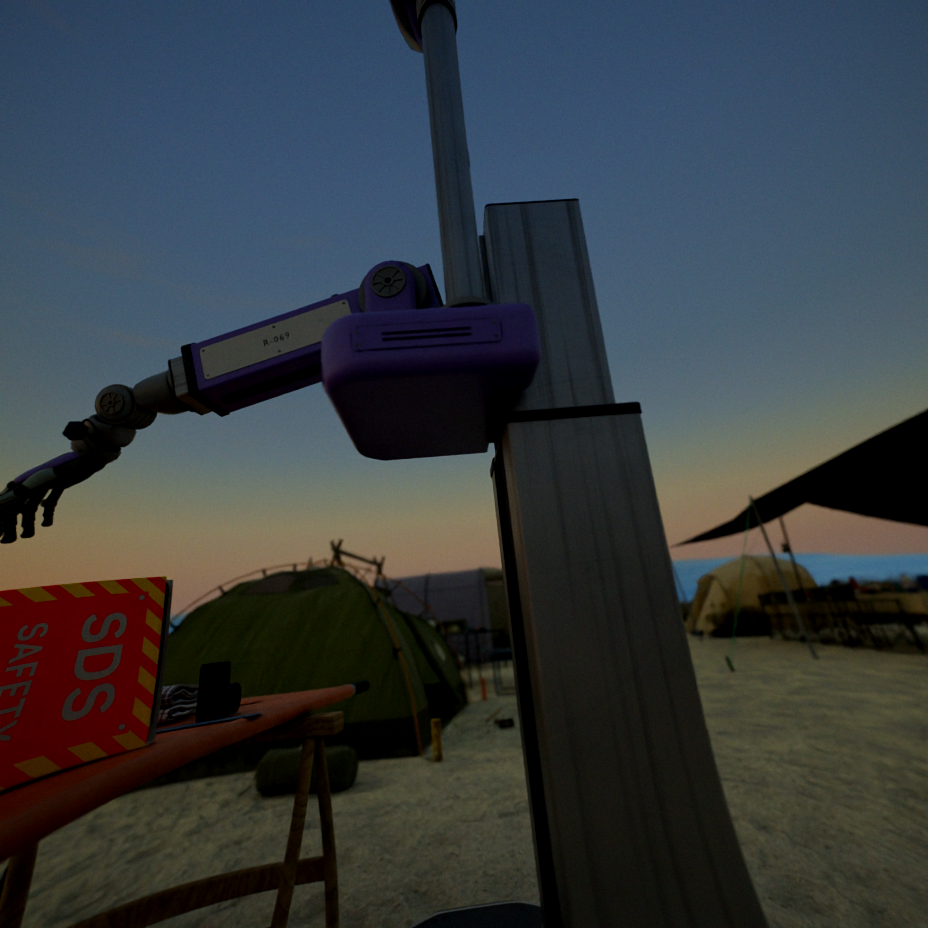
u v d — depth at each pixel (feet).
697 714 1.977
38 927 6.494
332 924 3.984
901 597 25.199
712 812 1.892
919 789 7.553
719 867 1.853
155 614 2.990
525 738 2.503
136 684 2.877
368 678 10.766
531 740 2.306
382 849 5.890
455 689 14.412
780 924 4.482
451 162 2.454
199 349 2.857
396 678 10.668
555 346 2.506
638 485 2.232
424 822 6.518
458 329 2.103
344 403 2.293
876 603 26.774
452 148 2.477
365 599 12.069
